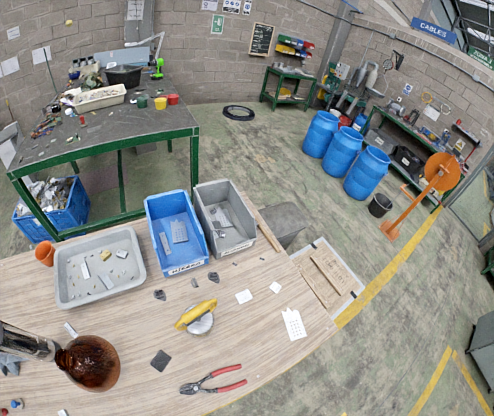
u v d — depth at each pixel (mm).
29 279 416
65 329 375
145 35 2048
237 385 404
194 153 1279
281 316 574
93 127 973
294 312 588
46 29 1245
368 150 2071
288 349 503
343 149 2329
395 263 1807
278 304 600
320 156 2851
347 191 2423
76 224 1242
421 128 2899
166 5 1987
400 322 1353
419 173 3133
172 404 340
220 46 2874
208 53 2874
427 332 1281
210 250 690
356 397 918
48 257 456
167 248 648
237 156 2520
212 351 467
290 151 2864
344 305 980
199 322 454
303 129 3526
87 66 1696
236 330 522
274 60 3532
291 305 604
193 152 1269
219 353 466
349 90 4044
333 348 1178
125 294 514
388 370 1054
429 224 2408
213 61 3024
